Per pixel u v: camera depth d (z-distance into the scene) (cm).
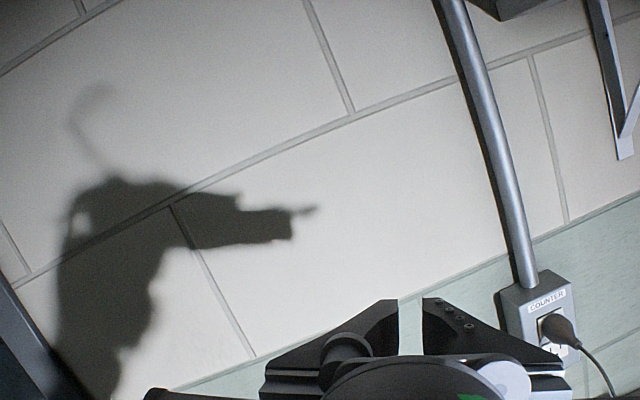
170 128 36.1
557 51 35.7
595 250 43.5
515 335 43.5
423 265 42.5
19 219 37.6
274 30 33.8
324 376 10.6
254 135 36.9
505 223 41.5
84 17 31.8
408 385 7.7
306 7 33.3
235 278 41.5
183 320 42.7
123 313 42.0
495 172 38.2
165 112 35.5
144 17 32.4
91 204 37.8
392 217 40.5
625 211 42.1
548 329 38.9
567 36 35.2
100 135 35.6
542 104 37.4
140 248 39.7
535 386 10.1
